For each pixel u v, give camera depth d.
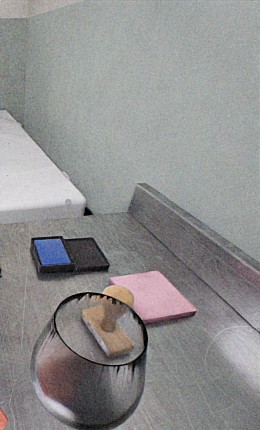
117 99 0.595
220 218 0.386
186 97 0.419
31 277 0.394
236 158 0.354
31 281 0.388
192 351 0.296
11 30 1.181
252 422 0.241
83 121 0.764
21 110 1.389
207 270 0.372
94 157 0.726
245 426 0.239
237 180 0.356
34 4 1.053
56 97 0.941
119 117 0.595
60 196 0.575
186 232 0.400
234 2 0.334
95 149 0.715
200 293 0.363
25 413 0.250
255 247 0.343
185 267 0.405
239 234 0.362
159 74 0.467
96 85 0.674
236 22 0.334
